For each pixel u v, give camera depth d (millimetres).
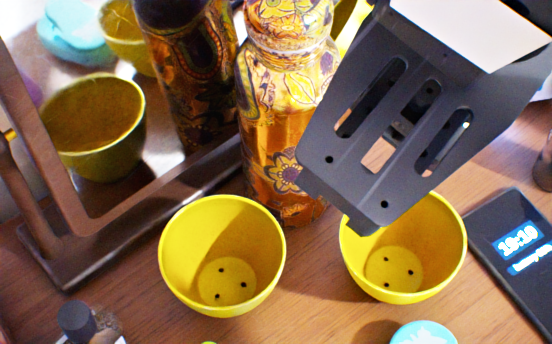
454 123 326
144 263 756
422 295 667
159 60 649
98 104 634
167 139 714
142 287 744
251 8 565
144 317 730
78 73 601
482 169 804
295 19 556
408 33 308
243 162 723
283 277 748
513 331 721
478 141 309
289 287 743
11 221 779
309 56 589
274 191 715
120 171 699
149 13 611
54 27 562
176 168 749
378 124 305
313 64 600
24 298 740
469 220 765
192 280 735
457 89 313
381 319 727
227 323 727
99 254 741
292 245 764
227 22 674
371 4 309
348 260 678
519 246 751
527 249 750
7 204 813
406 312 731
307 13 558
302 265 754
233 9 669
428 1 250
